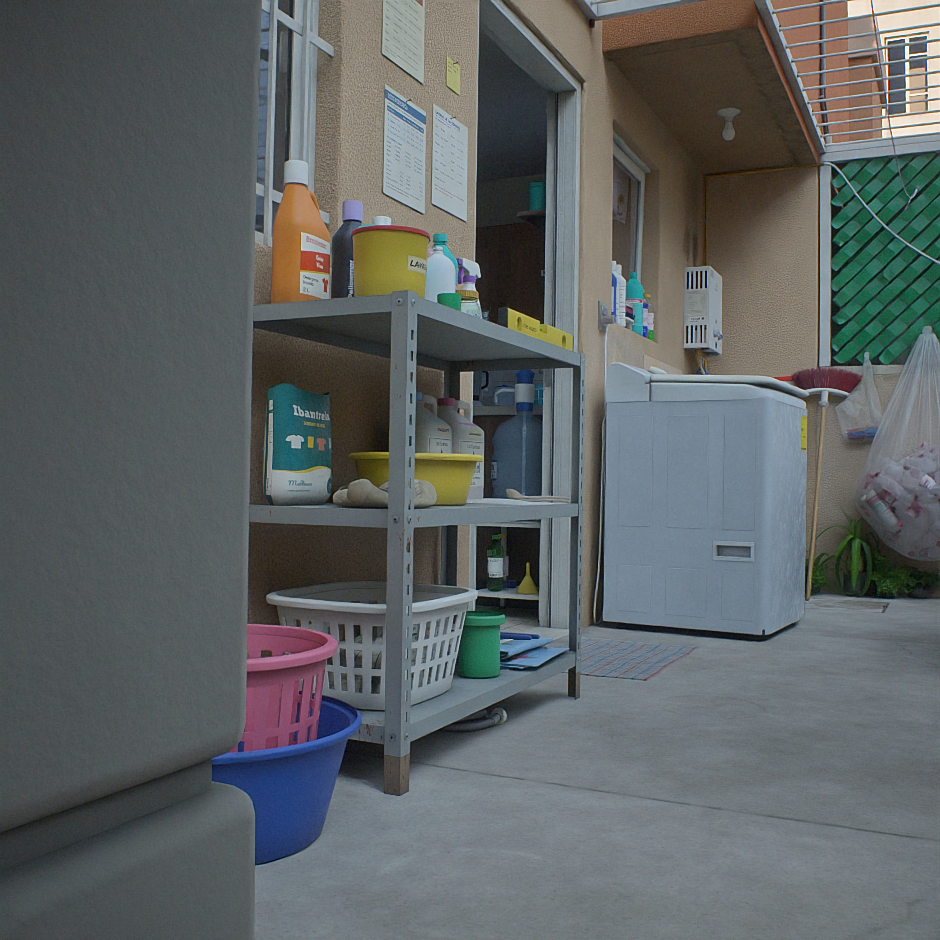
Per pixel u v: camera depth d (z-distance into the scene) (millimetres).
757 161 5397
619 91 4233
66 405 94
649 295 4786
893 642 3588
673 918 1275
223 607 115
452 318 1935
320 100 2350
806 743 2162
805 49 4955
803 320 5407
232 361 116
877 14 3786
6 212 88
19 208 89
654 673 2938
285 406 1937
